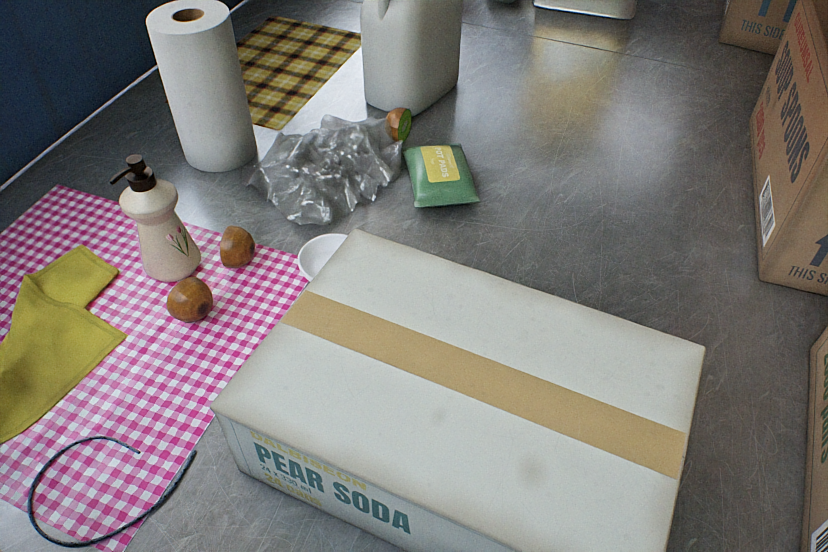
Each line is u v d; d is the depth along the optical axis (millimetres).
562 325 643
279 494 648
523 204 973
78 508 629
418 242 909
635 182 1016
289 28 1341
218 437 690
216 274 853
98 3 1039
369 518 583
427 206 935
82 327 782
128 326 788
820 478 633
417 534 559
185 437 688
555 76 1237
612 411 575
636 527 503
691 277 875
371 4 1018
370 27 1034
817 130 764
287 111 1126
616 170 1037
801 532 628
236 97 944
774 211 867
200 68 879
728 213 970
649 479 532
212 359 758
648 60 1292
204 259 872
